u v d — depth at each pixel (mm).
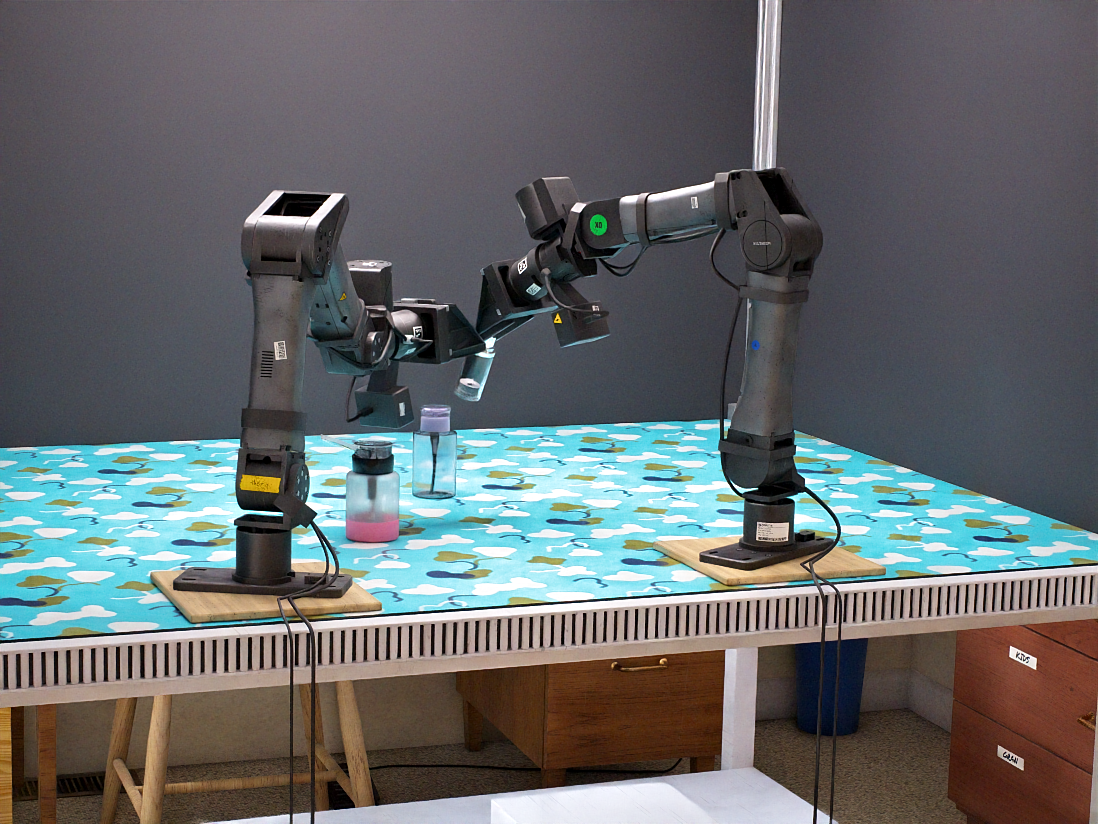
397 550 2736
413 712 4686
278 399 2468
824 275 3591
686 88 3682
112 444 3418
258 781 3939
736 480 2702
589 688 4166
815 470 3342
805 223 2655
